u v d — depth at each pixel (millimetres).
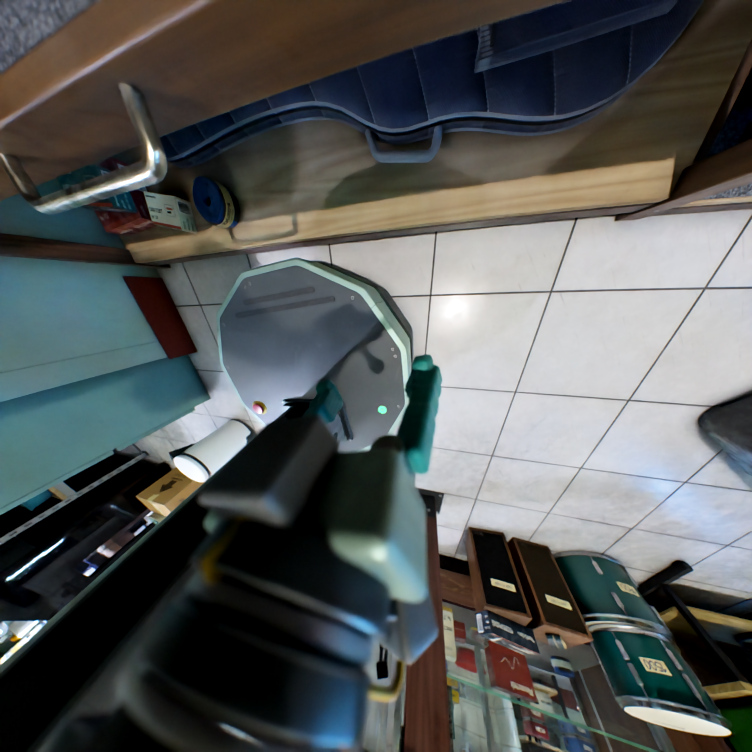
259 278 351
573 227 399
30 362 476
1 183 175
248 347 435
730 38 218
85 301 552
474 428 690
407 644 78
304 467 60
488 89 255
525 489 766
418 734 415
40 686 125
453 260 476
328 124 346
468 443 728
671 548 727
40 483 533
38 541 1150
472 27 88
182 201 451
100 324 583
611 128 274
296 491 56
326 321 359
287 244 479
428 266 495
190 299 727
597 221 385
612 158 286
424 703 449
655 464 590
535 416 613
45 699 120
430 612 90
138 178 127
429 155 313
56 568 1053
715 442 519
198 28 84
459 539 1046
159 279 704
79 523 1126
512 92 252
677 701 528
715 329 414
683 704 517
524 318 497
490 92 256
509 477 757
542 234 415
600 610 710
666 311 422
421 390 121
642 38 209
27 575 966
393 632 83
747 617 780
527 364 547
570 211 337
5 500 484
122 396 682
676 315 420
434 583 642
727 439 449
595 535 792
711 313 404
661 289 408
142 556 196
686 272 386
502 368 569
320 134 355
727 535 642
